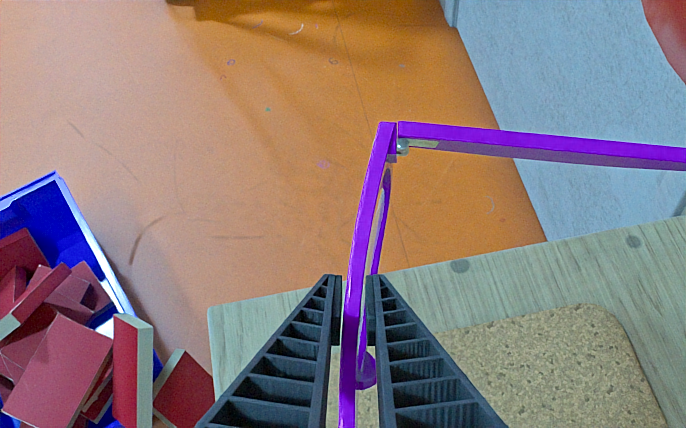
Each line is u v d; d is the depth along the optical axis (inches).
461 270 19.21
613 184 47.31
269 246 62.29
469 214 63.47
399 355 5.76
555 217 58.53
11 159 68.87
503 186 65.07
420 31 77.06
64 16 80.48
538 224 62.63
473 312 18.49
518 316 18.18
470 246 61.60
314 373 5.34
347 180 66.06
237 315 18.68
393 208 64.11
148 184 66.58
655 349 17.74
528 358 17.54
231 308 18.80
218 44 76.98
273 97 72.29
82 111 72.11
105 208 65.19
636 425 16.51
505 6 61.14
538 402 16.91
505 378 17.27
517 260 19.32
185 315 58.79
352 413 6.72
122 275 61.14
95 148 69.29
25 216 58.19
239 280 60.48
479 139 7.14
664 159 7.21
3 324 47.12
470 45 73.02
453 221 63.11
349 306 6.73
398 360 5.77
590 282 18.87
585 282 18.87
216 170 67.24
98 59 76.32
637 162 7.34
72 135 70.34
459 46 75.55
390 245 61.93
